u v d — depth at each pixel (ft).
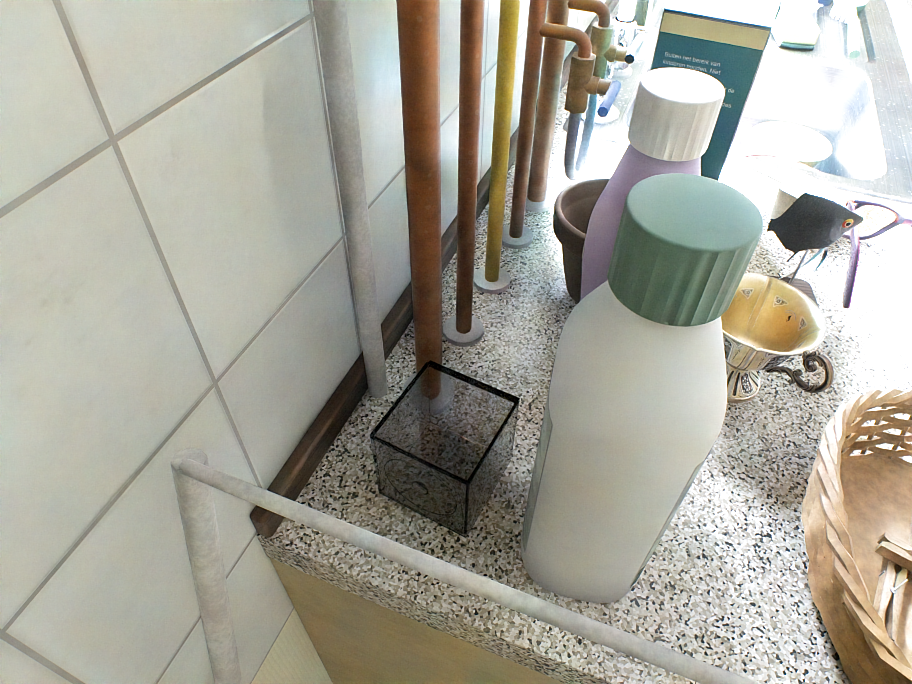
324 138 1.257
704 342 0.862
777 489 1.550
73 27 0.689
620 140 2.749
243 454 1.308
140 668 1.165
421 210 1.269
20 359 0.747
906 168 2.627
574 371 0.939
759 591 1.370
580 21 3.297
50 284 0.758
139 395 0.963
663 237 0.748
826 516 1.262
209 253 1.025
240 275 1.123
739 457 1.616
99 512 0.949
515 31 1.484
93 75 0.731
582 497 1.048
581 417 0.926
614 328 0.886
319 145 1.247
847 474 1.546
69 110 0.715
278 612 1.719
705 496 1.536
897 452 1.559
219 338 1.117
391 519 1.489
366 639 1.745
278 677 1.857
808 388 1.499
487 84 2.133
